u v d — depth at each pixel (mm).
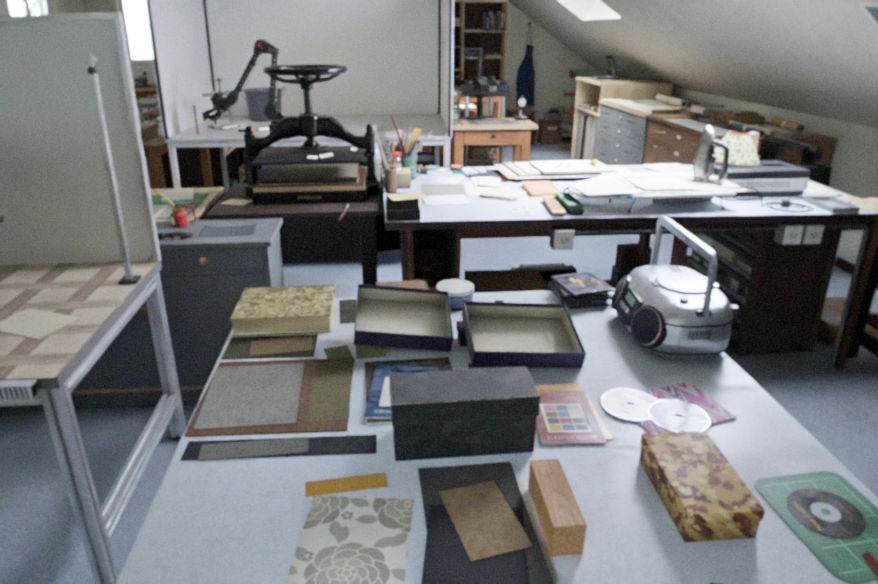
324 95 5066
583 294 1780
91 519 1729
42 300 1990
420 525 1009
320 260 3003
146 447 2168
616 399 1344
